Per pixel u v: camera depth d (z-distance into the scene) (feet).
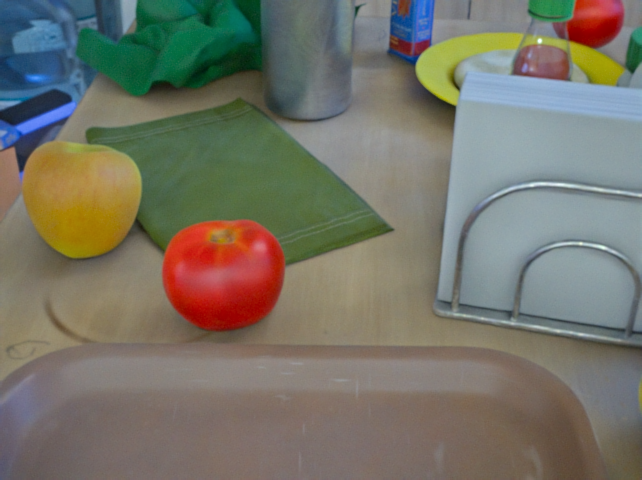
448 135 2.319
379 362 1.519
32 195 1.745
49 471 1.383
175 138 2.255
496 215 1.610
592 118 1.474
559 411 1.436
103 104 2.436
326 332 1.678
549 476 1.386
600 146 1.496
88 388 1.515
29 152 5.367
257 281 1.565
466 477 1.385
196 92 2.505
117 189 1.740
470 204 1.610
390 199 2.062
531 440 1.447
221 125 2.315
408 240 1.928
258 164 2.155
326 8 2.206
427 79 2.442
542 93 1.535
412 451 1.426
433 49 2.605
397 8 2.627
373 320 1.708
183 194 2.040
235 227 1.619
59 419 1.471
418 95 2.509
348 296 1.767
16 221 1.967
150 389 1.519
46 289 1.772
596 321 1.676
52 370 1.490
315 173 2.118
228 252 1.561
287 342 1.654
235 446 1.430
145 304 1.738
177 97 2.477
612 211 1.552
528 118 1.500
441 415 1.491
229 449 1.425
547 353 1.639
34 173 1.738
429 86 2.402
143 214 1.958
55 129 5.477
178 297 1.569
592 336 1.660
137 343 1.534
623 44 2.828
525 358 1.516
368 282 1.805
